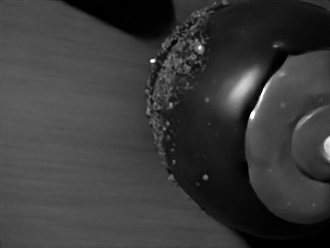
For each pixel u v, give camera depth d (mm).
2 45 200
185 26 215
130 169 228
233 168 169
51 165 217
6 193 214
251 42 170
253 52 168
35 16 201
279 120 165
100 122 219
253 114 165
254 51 168
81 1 205
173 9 217
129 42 215
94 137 220
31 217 220
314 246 270
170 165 194
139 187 232
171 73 188
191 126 174
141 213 235
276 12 178
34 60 205
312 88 166
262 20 175
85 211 227
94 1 207
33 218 220
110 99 218
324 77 167
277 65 165
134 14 213
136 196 232
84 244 230
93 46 211
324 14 179
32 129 211
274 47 167
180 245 245
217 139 169
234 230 252
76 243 229
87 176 223
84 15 207
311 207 177
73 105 214
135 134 225
